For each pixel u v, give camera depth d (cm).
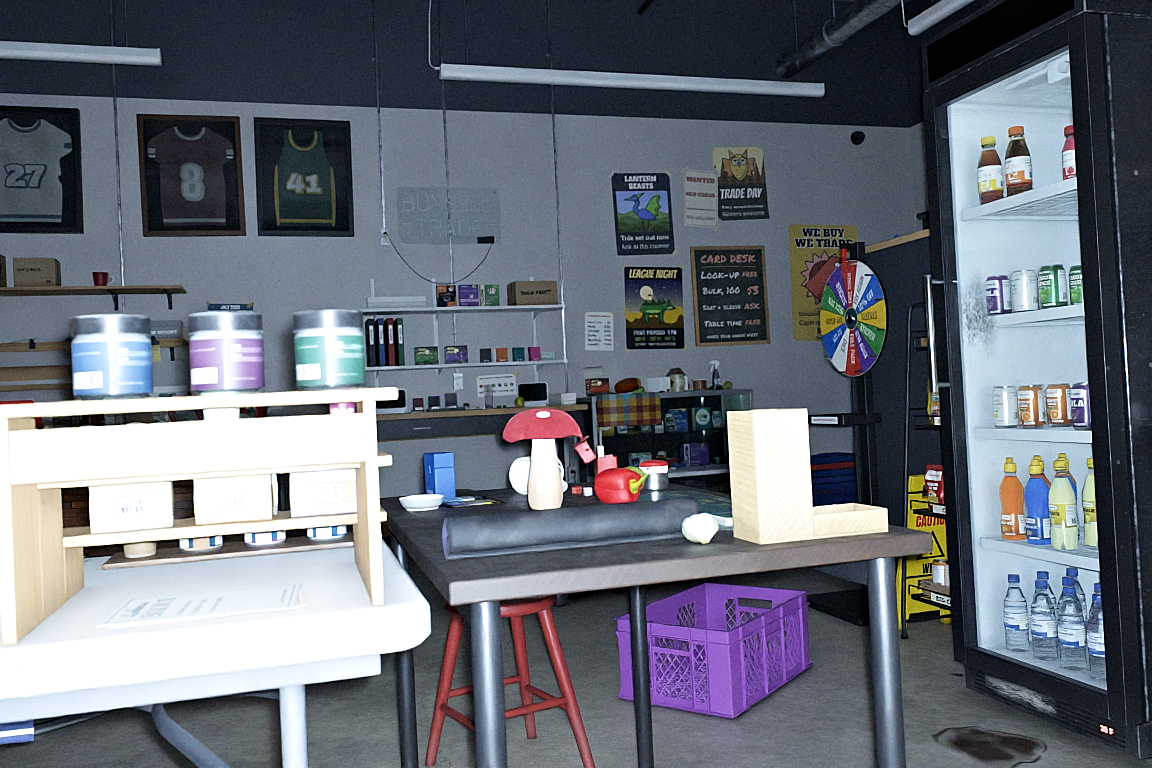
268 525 113.5
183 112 610.3
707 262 709.8
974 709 268.4
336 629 93.8
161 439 92.3
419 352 623.7
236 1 621.5
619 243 691.4
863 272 386.3
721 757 242.6
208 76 615.2
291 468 104.9
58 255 587.3
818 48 678.2
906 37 763.5
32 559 94.8
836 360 408.3
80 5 595.1
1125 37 226.3
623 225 692.8
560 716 280.0
